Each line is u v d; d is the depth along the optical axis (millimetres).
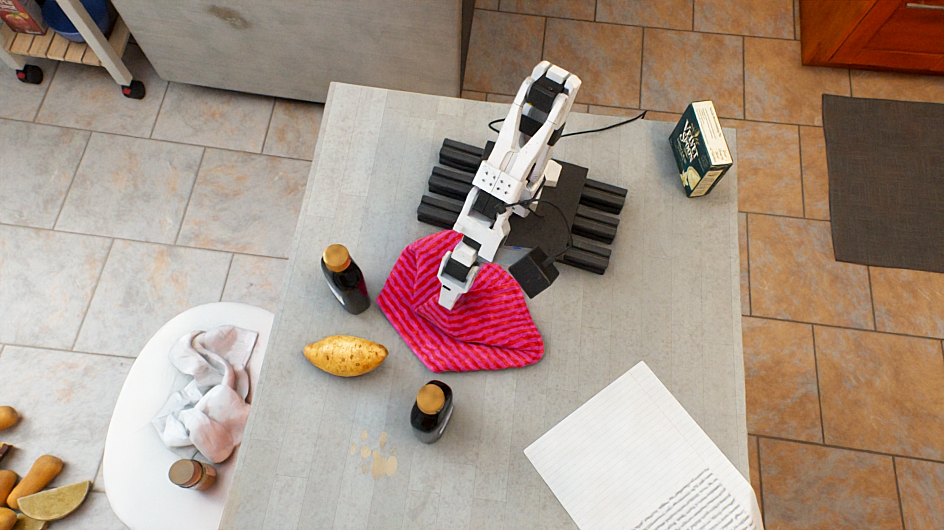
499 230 764
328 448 849
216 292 1896
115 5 1772
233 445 1124
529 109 765
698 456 861
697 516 834
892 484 1766
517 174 739
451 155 985
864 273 1987
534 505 832
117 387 1789
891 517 1736
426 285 908
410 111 1048
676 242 977
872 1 1912
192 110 2120
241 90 2028
